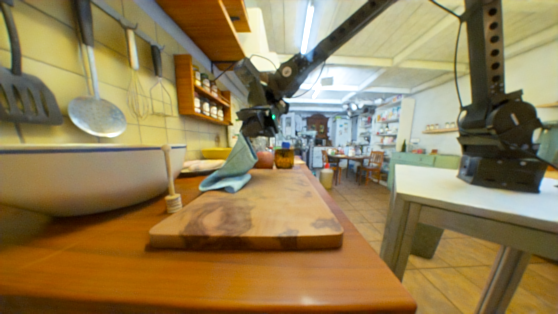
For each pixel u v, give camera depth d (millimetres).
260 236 130
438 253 1136
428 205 222
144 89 439
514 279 372
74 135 285
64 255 114
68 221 165
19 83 212
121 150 164
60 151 130
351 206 2096
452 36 1272
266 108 290
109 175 162
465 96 1793
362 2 1003
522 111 229
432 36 1183
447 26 1066
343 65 1737
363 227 1551
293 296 90
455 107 1915
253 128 297
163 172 223
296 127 5533
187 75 563
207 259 119
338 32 299
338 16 1131
